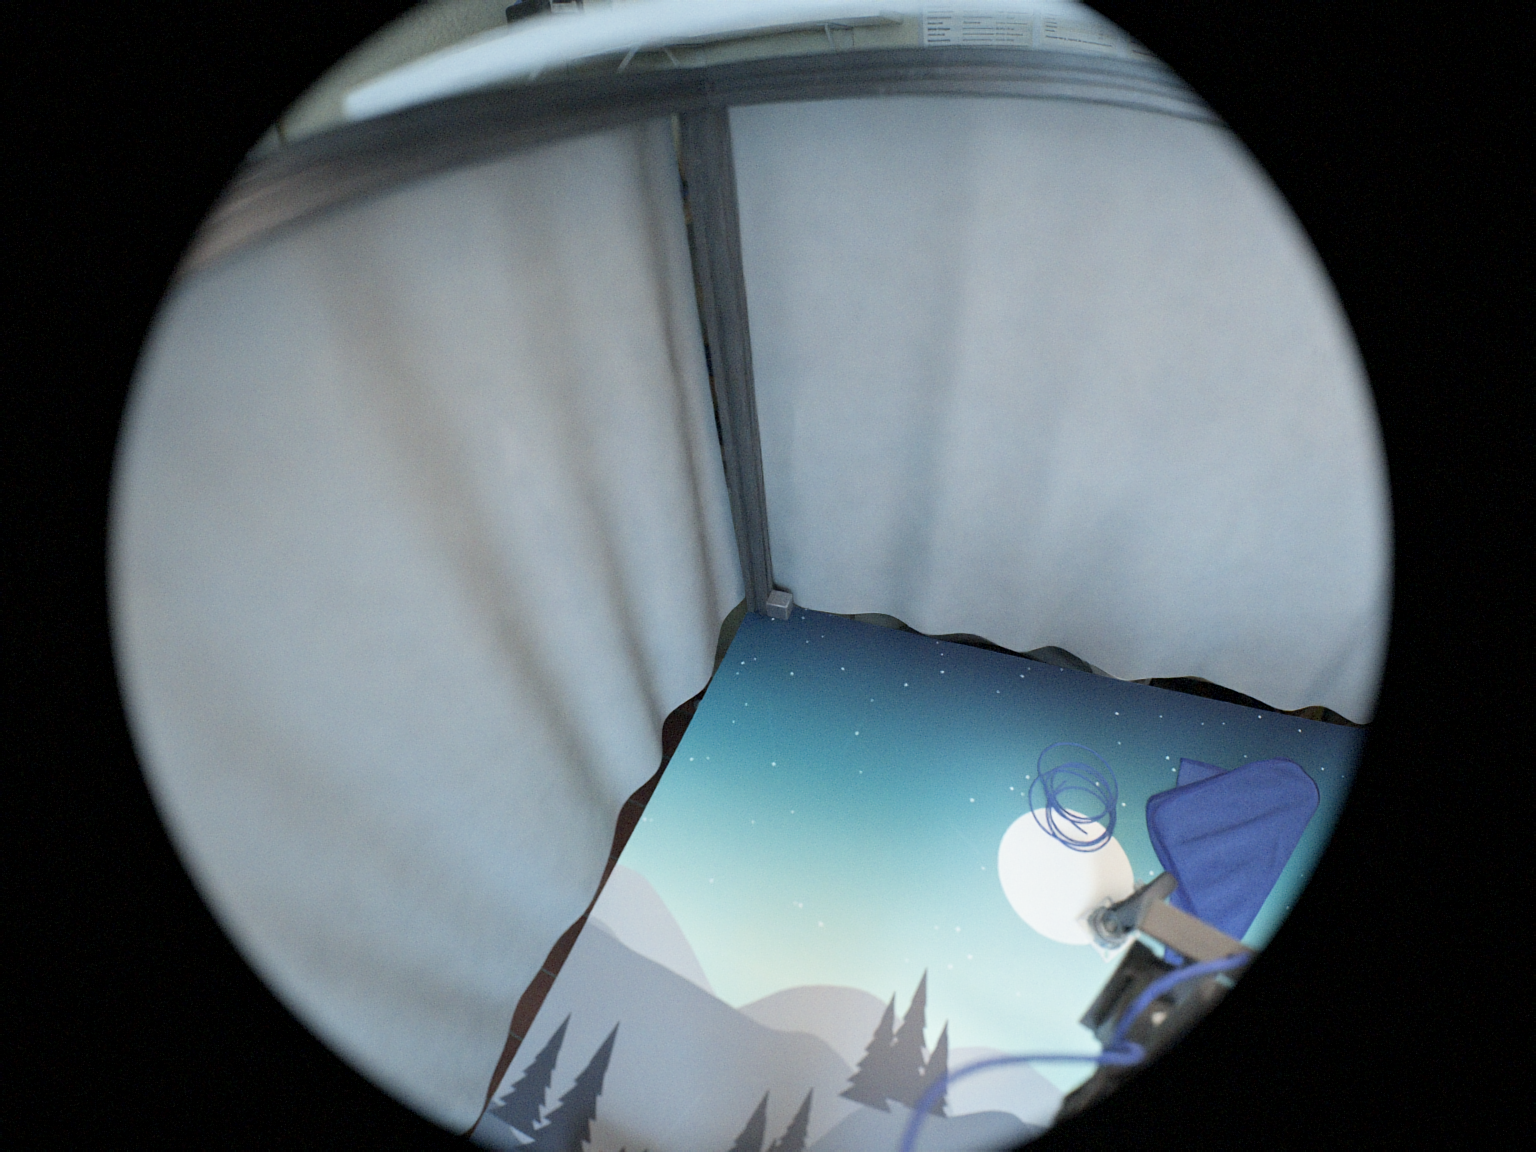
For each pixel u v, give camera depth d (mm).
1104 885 651
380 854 407
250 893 294
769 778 812
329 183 229
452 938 495
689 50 1115
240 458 273
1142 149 447
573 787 636
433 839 463
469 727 468
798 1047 567
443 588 413
